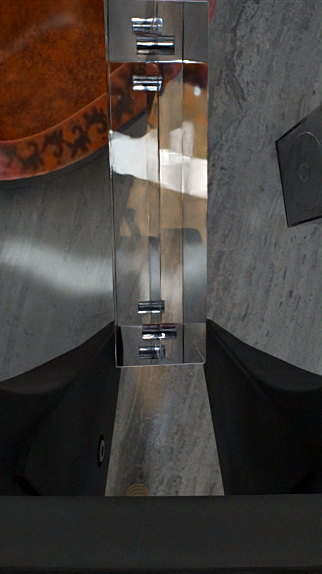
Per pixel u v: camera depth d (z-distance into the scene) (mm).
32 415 55
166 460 326
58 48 298
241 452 85
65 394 69
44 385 68
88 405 86
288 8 333
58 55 298
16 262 310
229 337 108
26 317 311
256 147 331
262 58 331
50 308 313
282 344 336
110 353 114
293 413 55
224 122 328
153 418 324
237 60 328
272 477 63
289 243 336
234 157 329
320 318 340
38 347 313
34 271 312
